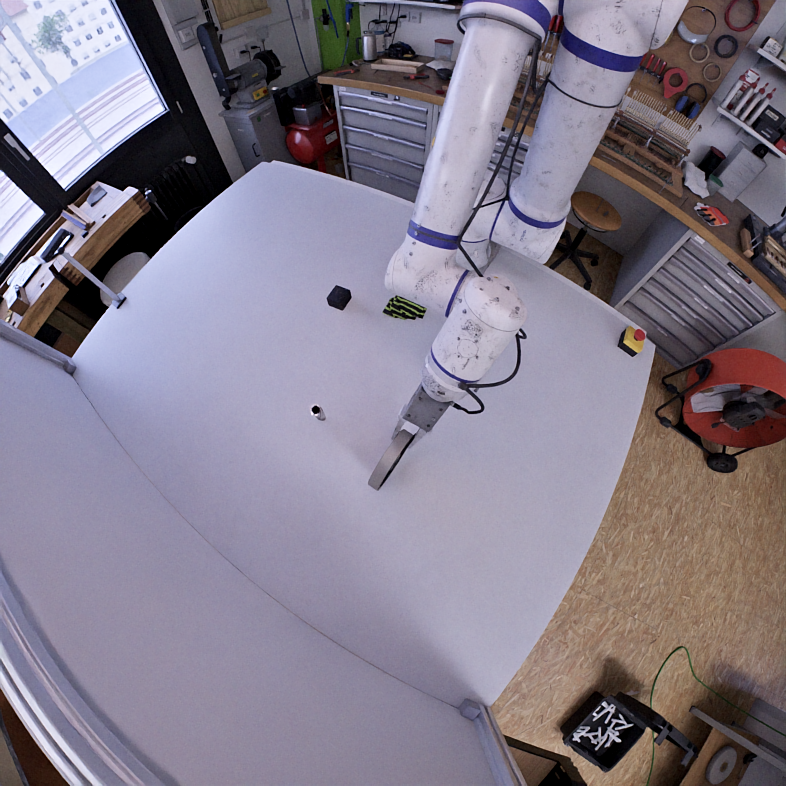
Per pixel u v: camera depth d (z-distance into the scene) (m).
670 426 1.524
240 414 0.822
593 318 0.917
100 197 1.064
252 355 0.877
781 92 0.526
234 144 1.774
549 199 0.566
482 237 0.827
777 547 1.254
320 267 0.973
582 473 0.767
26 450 0.394
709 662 1.073
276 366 0.865
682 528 1.366
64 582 0.268
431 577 0.696
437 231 0.469
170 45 0.964
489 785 0.329
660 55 0.767
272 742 0.270
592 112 0.332
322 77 1.313
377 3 1.145
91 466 0.564
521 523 0.732
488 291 0.403
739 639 1.090
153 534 0.555
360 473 0.775
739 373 1.002
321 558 0.710
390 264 0.543
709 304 1.209
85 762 0.101
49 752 0.096
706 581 1.249
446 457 0.786
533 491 0.756
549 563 0.697
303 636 0.590
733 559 1.271
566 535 0.718
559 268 1.907
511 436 0.801
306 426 0.812
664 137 0.967
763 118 0.632
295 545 0.719
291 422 0.816
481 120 0.338
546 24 0.230
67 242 0.970
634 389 0.840
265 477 0.771
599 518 0.727
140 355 0.887
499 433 0.804
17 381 0.518
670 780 0.819
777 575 1.190
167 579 0.461
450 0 0.943
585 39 0.231
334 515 0.743
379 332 0.895
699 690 1.019
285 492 0.760
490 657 0.625
